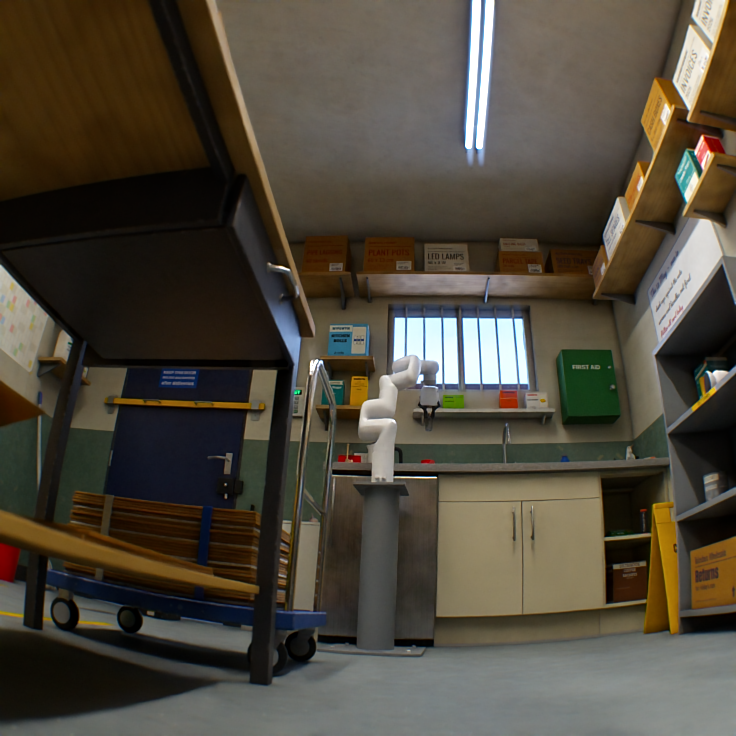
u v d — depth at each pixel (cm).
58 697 49.9
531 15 226.1
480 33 234.4
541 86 267.2
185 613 115.7
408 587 240.5
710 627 165.4
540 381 345.8
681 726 45.3
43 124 72.6
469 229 386.8
